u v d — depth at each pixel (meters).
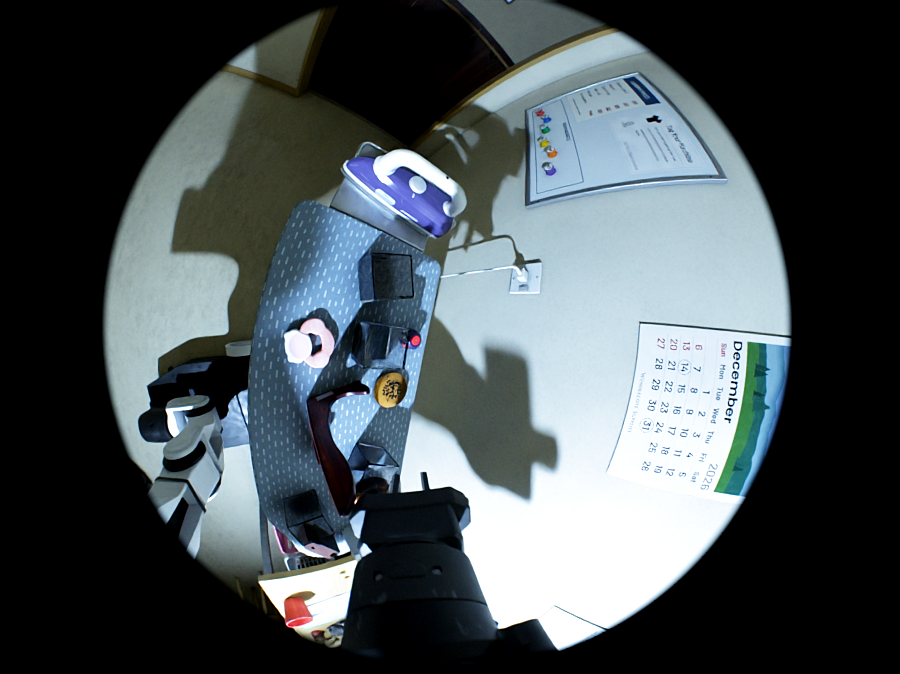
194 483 0.149
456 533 0.099
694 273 0.184
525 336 0.440
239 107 0.339
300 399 0.273
